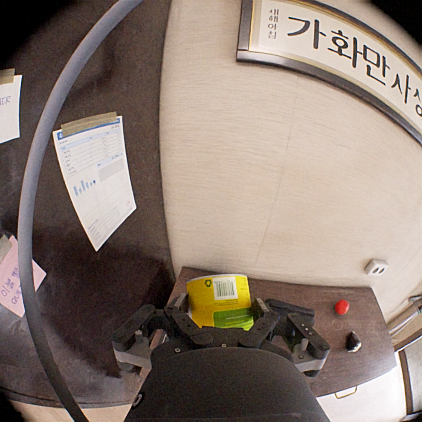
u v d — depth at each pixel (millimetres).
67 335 144
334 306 511
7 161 51
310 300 545
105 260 259
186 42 209
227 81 273
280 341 417
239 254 579
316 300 544
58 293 143
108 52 106
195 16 152
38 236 113
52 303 129
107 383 207
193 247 598
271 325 95
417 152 201
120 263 310
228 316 140
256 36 176
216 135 360
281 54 197
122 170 268
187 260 649
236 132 348
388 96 156
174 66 255
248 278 635
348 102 228
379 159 280
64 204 152
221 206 478
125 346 65
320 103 257
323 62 179
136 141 285
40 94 56
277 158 367
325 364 325
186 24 170
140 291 409
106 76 135
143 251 411
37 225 111
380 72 124
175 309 121
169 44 212
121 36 101
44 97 63
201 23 169
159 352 66
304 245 507
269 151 361
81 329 179
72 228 174
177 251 628
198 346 69
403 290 566
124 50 130
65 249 162
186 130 362
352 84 183
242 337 78
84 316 193
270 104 291
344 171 338
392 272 499
